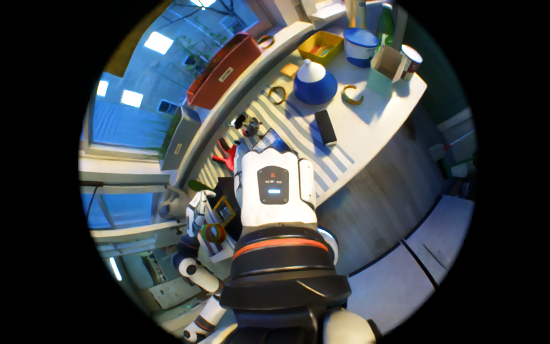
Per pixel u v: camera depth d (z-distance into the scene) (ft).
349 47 0.756
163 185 1.607
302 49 1.073
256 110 1.410
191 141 1.289
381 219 2.970
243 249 0.178
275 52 0.947
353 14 0.459
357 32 0.610
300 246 0.166
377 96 0.882
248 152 0.456
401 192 2.745
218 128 1.670
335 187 1.041
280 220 0.281
